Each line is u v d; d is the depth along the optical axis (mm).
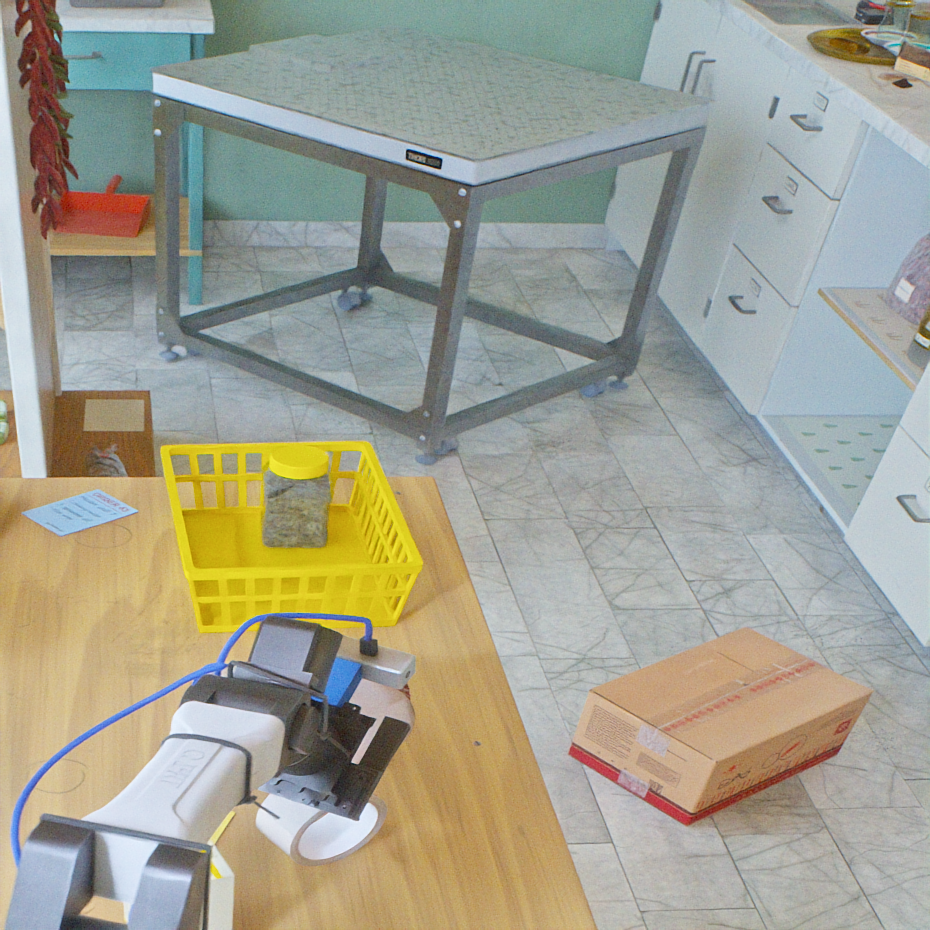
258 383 3636
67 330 3847
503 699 1414
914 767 2538
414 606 1535
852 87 2809
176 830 774
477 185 2779
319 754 1047
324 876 1217
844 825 2414
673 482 3306
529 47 3933
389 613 1510
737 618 2883
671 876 2307
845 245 3029
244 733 871
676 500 3242
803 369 3278
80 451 3095
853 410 3379
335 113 2917
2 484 1708
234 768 848
